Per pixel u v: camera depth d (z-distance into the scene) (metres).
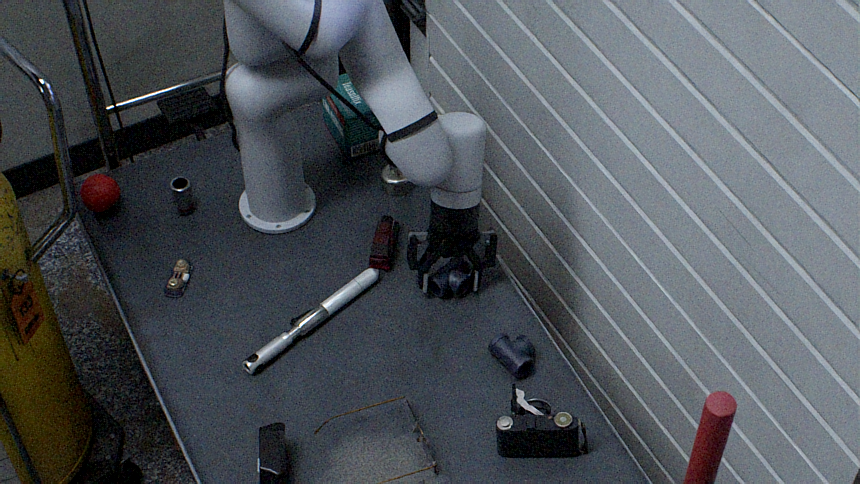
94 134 2.858
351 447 1.963
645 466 2.435
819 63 1.543
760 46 1.620
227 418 1.967
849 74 1.500
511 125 2.323
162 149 2.984
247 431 1.958
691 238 1.955
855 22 1.453
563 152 2.195
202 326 2.062
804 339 1.813
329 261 2.168
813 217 1.677
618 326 2.299
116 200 2.156
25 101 2.686
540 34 2.093
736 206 1.816
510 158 2.384
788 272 1.775
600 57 1.964
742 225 1.823
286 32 1.732
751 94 1.678
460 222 2.044
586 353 2.452
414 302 2.138
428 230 2.083
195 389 1.991
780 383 1.910
